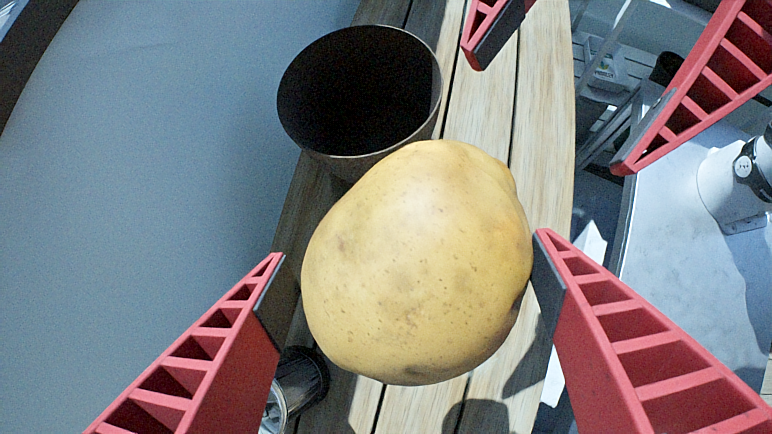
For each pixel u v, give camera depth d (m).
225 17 0.261
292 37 0.388
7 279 0.122
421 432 0.321
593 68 0.581
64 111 0.143
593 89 0.679
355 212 0.085
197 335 0.072
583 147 0.845
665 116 0.062
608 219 0.814
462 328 0.074
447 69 0.424
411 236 0.073
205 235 0.319
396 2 0.469
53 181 0.147
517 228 0.077
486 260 0.072
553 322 0.075
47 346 0.150
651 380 0.055
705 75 0.055
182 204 0.276
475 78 0.415
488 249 0.072
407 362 0.079
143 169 0.222
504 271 0.073
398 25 0.454
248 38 0.305
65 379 0.163
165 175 0.247
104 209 0.191
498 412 0.317
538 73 0.407
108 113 0.177
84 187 0.171
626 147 0.074
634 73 0.678
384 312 0.074
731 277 0.416
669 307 0.427
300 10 0.385
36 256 0.141
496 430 0.312
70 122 0.150
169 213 0.261
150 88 0.207
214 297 0.352
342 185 0.400
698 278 0.429
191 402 0.054
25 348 0.133
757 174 0.329
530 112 0.394
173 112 0.238
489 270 0.072
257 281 0.089
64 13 0.115
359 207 0.085
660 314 0.052
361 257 0.077
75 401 0.171
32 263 0.139
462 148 0.087
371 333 0.077
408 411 0.329
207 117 0.282
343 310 0.080
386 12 0.465
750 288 0.403
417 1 0.464
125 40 0.171
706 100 0.062
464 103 0.408
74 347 0.173
